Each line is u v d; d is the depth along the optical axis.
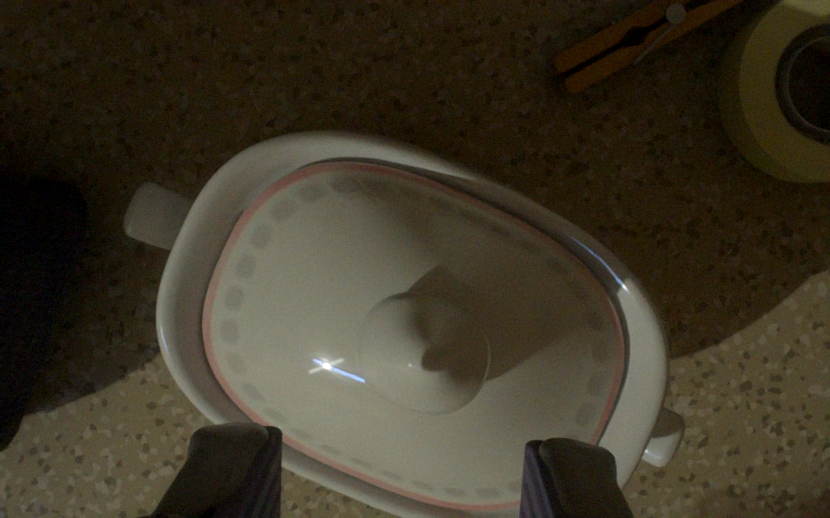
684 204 0.322
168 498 0.140
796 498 0.327
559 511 0.141
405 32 0.315
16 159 0.310
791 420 0.326
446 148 0.317
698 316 0.324
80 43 0.310
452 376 0.197
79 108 0.311
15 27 0.309
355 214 0.220
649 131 0.321
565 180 0.320
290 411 0.223
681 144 0.321
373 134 0.261
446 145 0.317
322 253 0.217
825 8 0.303
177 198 0.251
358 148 0.228
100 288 0.313
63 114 0.310
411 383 0.197
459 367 0.198
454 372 0.197
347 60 0.315
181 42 0.312
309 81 0.314
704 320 0.324
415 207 0.223
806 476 0.327
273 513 0.161
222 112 0.313
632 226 0.321
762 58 0.302
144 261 0.313
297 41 0.314
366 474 0.231
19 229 0.267
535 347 0.219
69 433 0.314
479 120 0.318
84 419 0.314
